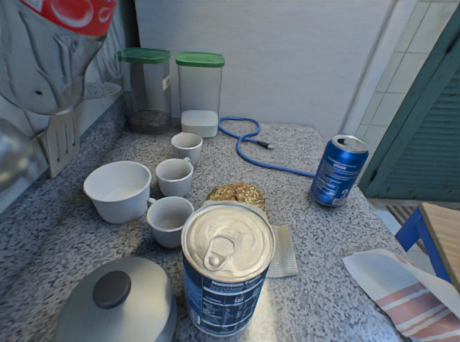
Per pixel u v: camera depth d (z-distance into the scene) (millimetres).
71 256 310
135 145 540
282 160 533
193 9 548
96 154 455
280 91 664
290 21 565
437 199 1810
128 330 186
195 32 576
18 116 291
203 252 205
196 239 216
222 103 682
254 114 704
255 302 236
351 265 322
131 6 645
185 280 229
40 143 330
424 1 1078
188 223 230
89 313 192
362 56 614
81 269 297
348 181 378
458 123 1457
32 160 315
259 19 562
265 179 473
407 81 1278
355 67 630
